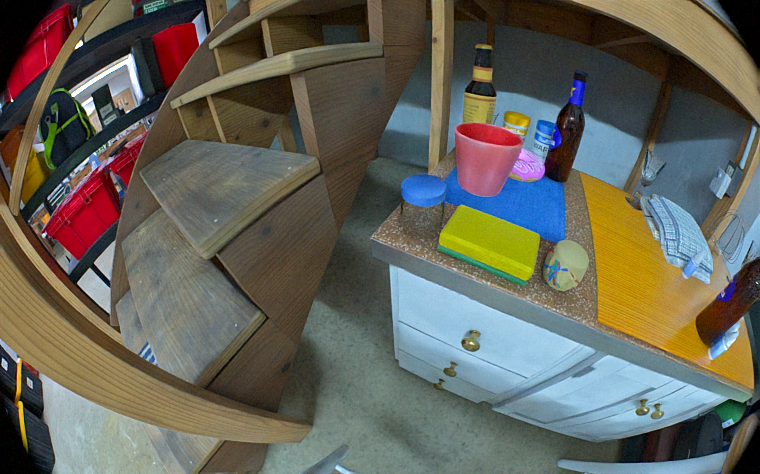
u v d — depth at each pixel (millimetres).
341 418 730
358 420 725
